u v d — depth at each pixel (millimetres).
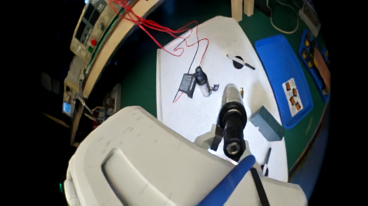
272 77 296
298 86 215
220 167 51
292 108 219
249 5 362
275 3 347
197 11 609
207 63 415
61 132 1681
